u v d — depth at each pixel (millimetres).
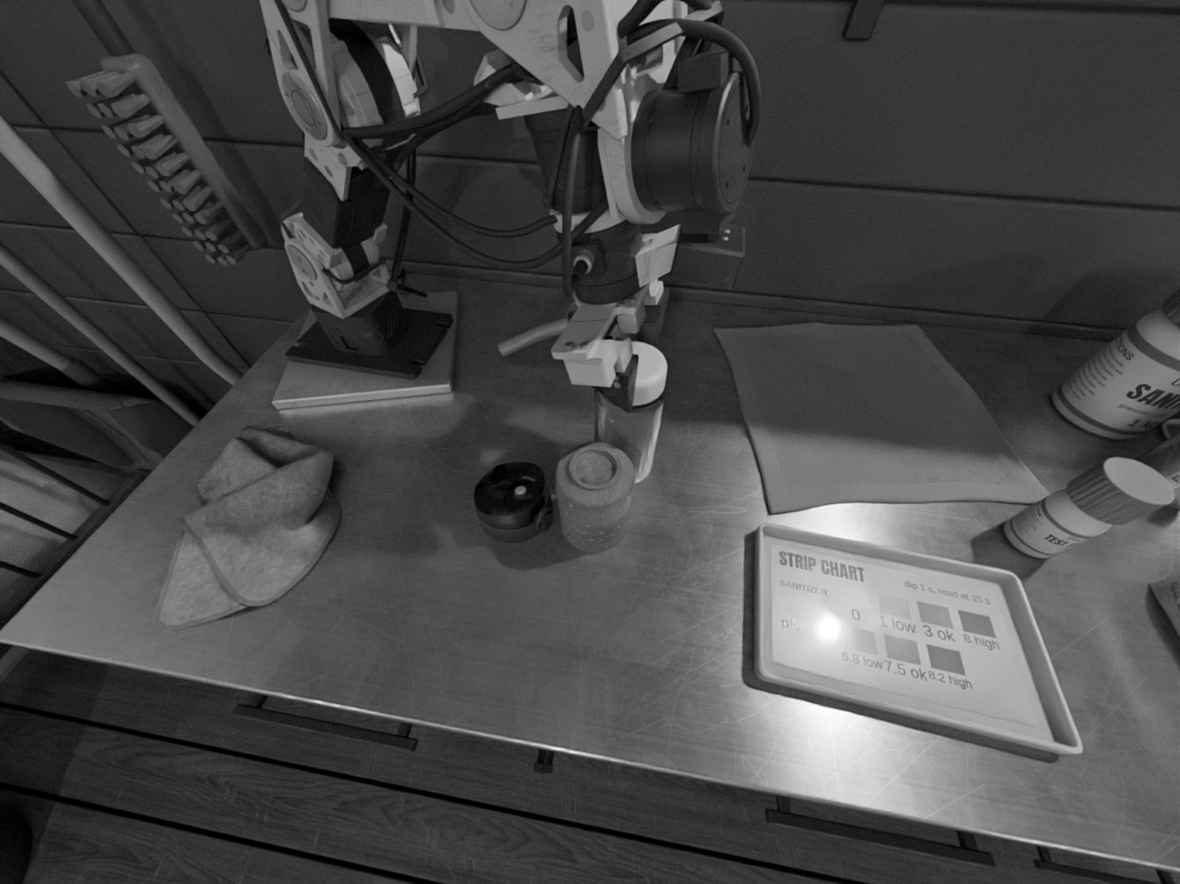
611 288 286
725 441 494
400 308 557
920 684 340
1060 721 320
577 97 194
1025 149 461
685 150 198
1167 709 335
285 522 397
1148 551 415
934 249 553
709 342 601
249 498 424
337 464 469
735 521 431
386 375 533
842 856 942
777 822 378
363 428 501
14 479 1199
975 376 564
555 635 364
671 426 507
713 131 188
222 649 355
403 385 525
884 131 467
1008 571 383
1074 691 342
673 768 310
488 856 937
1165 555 413
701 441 493
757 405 522
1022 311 599
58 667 1155
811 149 490
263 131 567
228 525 415
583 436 496
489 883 912
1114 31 386
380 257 485
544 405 525
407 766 1032
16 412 1024
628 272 282
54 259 806
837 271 595
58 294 776
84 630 363
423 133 286
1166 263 525
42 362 1069
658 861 935
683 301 660
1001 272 563
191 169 543
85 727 1074
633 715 329
